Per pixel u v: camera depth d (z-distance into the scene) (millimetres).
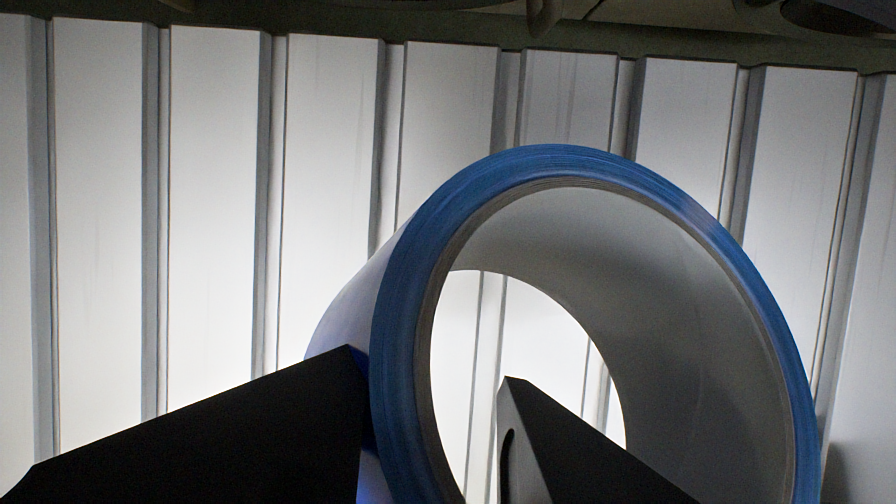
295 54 254
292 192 262
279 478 74
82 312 271
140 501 65
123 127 260
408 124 257
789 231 260
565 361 269
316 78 255
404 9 836
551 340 268
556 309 266
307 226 264
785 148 255
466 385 272
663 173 258
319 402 93
